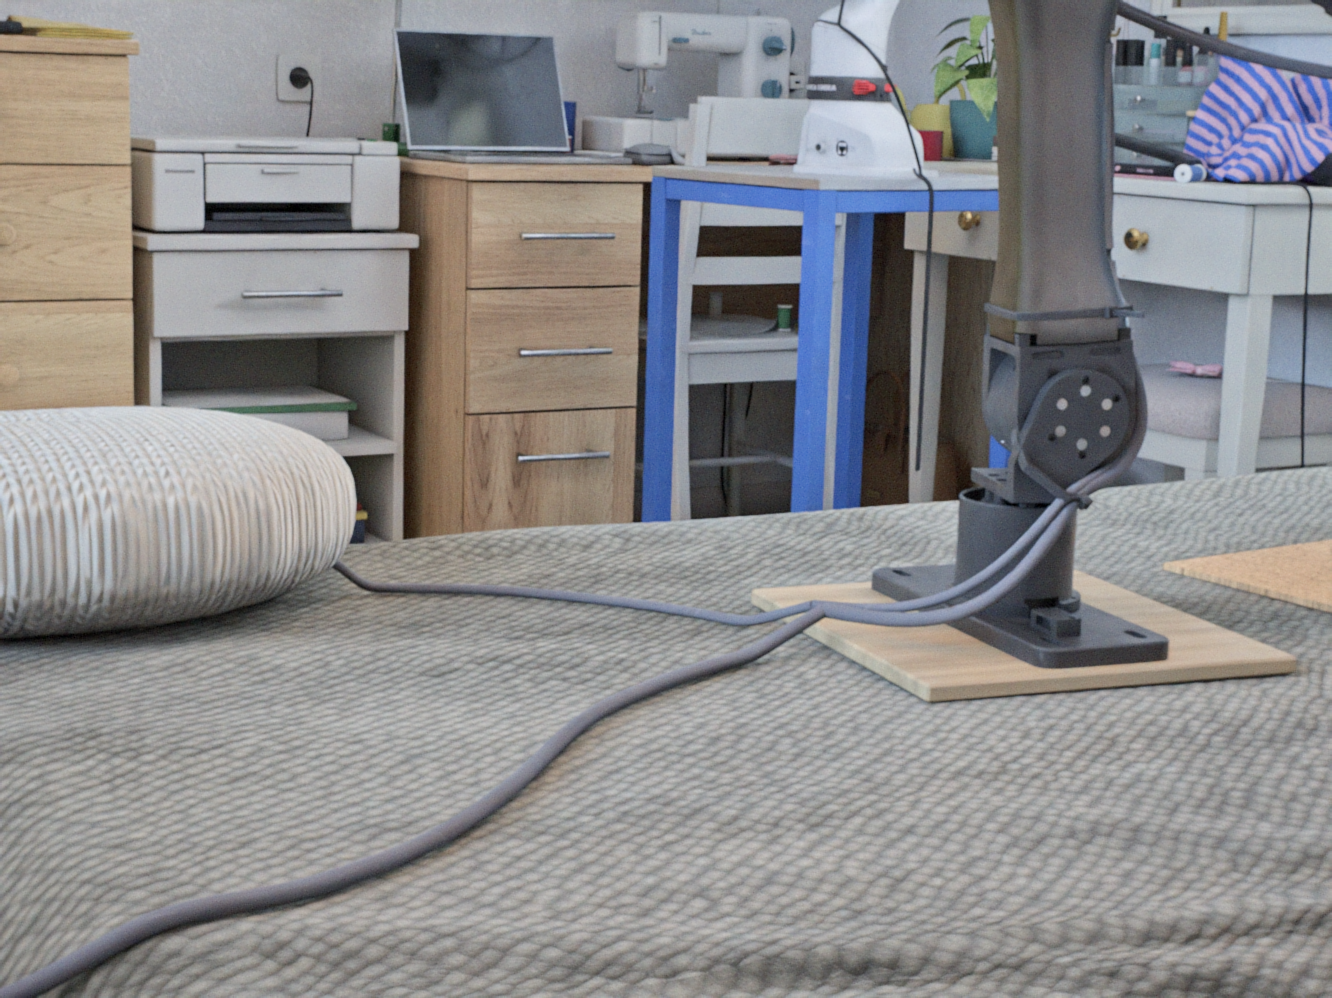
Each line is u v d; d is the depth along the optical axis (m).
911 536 1.437
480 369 3.670
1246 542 1.451
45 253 3.428
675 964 0.727
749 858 0.831
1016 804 0.900
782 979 0.722
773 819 0.875
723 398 4.591
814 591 1.228
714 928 0.759
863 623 1.120
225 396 3.816
